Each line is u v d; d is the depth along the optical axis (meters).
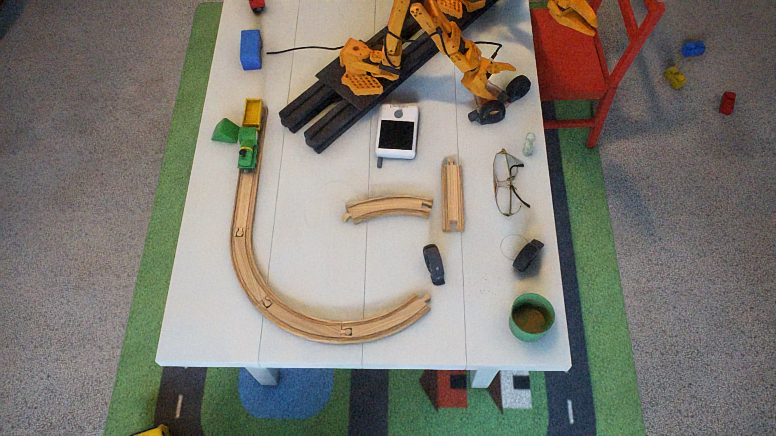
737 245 1.754
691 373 1.591
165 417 1.556
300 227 1.230
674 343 1.628
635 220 1.795
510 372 1.594
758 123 1.944
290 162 1.300
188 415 1.557
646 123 1.950
